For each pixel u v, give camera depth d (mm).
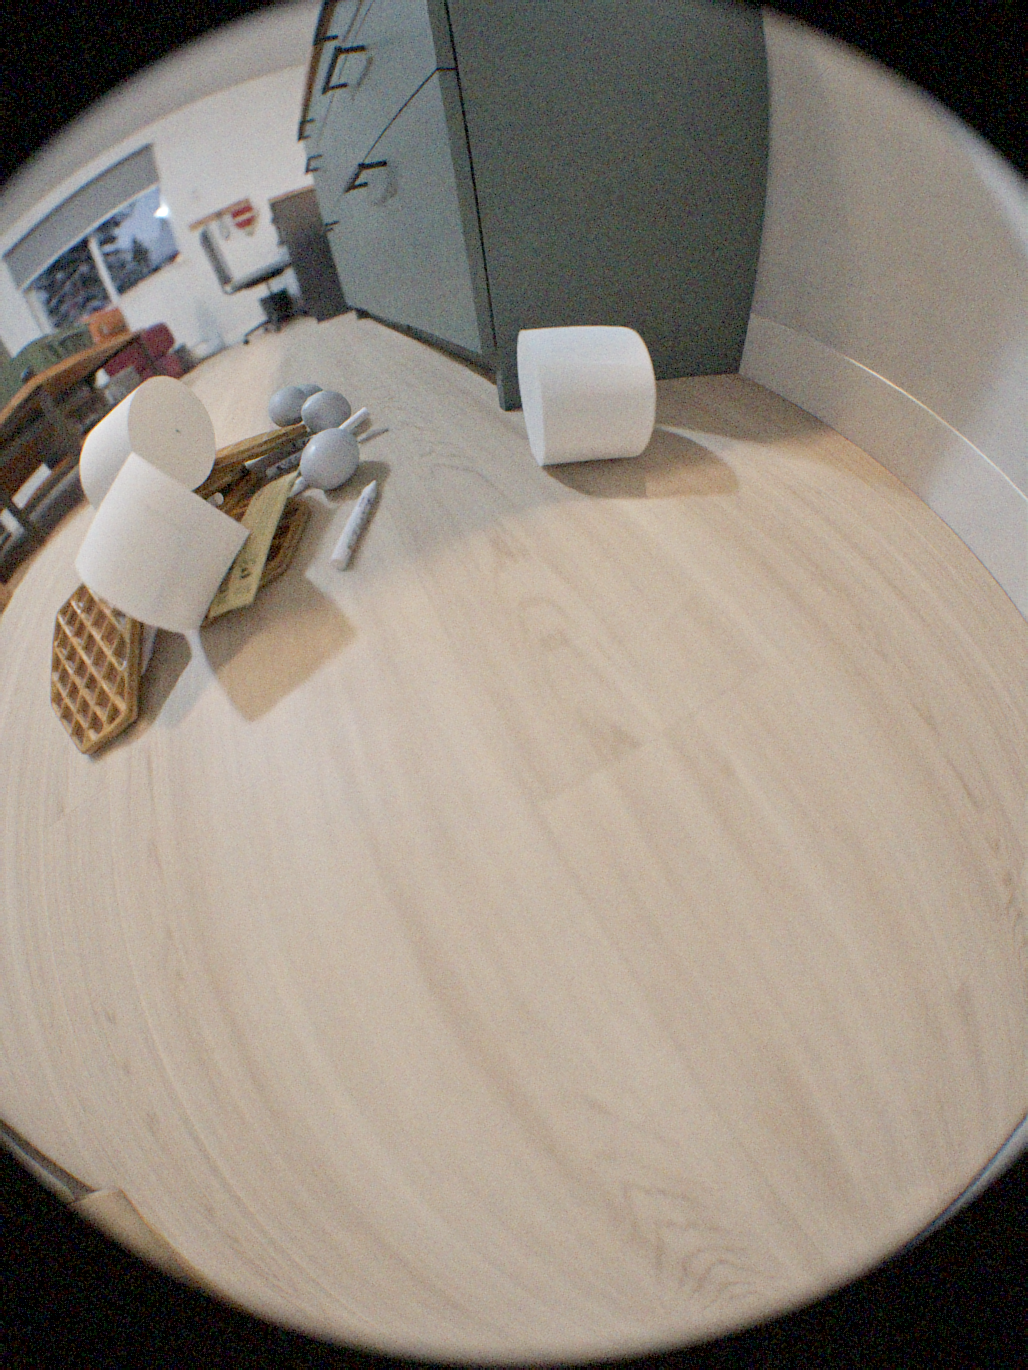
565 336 250
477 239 243
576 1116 114
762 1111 94
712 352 456
